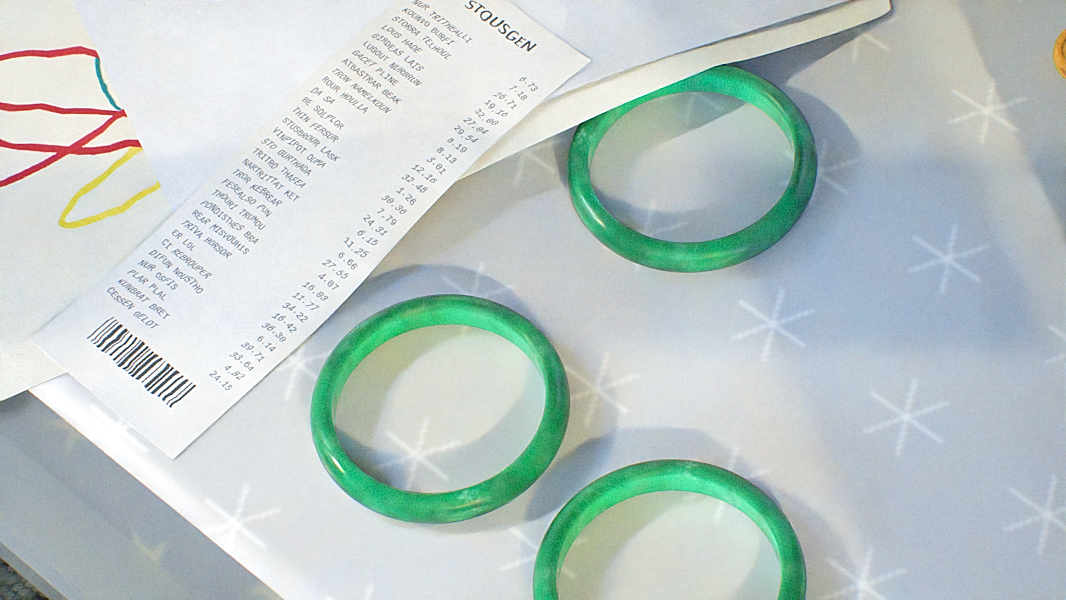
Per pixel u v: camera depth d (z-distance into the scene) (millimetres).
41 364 864
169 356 861
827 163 877
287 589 818
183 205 886
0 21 932
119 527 965
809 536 812
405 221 869
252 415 848
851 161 876
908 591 800
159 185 893
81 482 971
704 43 893
